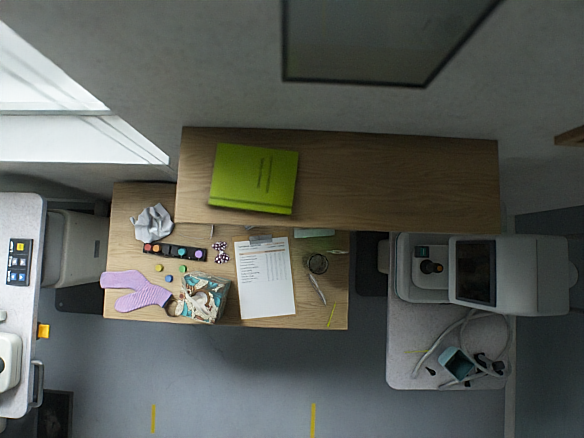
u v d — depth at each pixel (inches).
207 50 15.84
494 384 44.73
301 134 26.19
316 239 48.38
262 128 26.26
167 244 47.73
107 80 18.98
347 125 25.09
